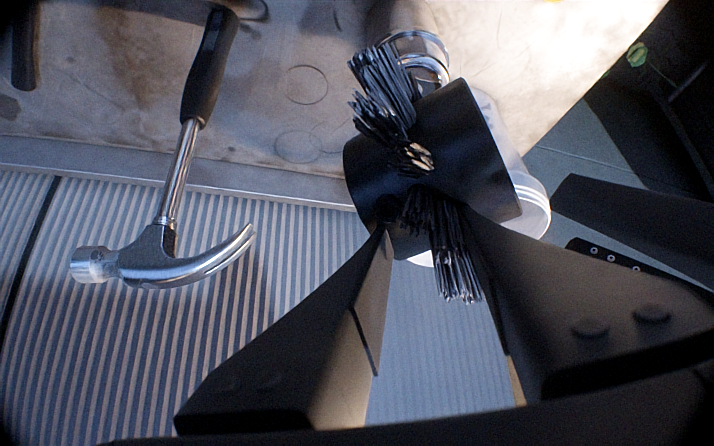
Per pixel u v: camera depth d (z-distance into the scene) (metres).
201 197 0.606
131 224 0.549
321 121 0.535
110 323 0.471
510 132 0.565
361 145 0.150
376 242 0.123
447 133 0.128
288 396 0.051
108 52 0.409
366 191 0.143
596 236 0.906
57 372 0.421
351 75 0.465
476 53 0.437
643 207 0.084
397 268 0.648
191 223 0.580
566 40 0.415
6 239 0.476
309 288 0.583
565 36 0.410
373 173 0.141
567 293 0.052
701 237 0.069
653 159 1.251
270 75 0.460
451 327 0.620
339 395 0.060
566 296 0.052
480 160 0.124
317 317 0.074
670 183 1.209
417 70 0.323
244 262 0.573
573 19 0.389
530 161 0.976
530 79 0.472
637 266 0.111
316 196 0.625
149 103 0.488
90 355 0.443
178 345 0.486
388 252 0.134
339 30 0.407
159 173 0.561
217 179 0.586
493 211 0.135
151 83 0.458
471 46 0.428
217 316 0.520
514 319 0.054
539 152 1.012
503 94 0.496
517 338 0.052
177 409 0.446
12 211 0.496
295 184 0.625
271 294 0.560
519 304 0.055
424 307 0.625
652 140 1.336
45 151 0.519
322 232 0.640
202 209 0.597
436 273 0.131
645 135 1.334
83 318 0.463
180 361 0.475
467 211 0.123
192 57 0.428
